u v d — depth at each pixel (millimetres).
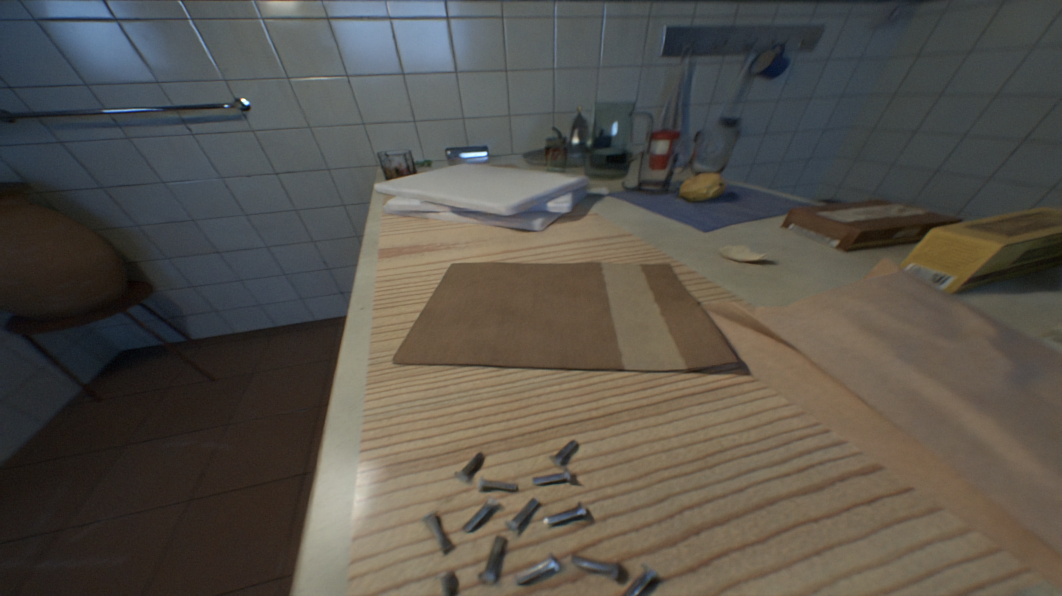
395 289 431
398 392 283
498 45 1043
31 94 873
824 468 215
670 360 297
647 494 205
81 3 798
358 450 239
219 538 786
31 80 858
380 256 519
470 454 232
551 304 381
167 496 874
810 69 1332
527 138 1242
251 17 879
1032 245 351
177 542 782
